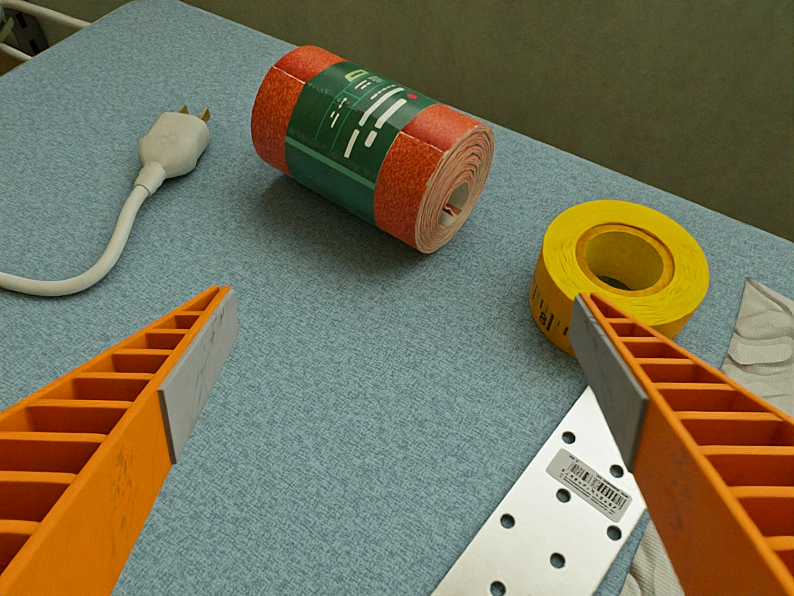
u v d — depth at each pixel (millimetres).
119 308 265
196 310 134
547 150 327
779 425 93
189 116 312
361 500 217
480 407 239
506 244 288
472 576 201
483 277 277
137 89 356
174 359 108
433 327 261
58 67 368
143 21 398
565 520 211
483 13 461
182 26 395
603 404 119
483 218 298
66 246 285
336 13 539
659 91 428
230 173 315
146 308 265
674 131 443
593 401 238
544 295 247
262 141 279
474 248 287
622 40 418
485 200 305
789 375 247
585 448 227
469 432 233
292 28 580
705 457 85
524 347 255
